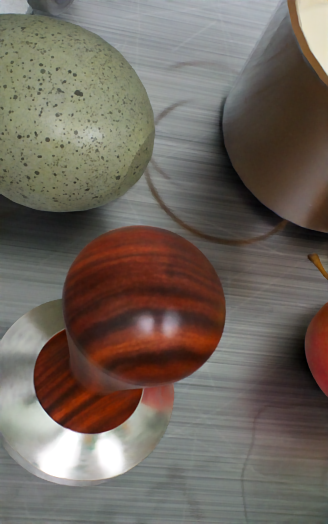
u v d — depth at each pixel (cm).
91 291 18.4
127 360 18.3
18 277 28.0
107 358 18.4
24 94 24.2
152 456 26.9
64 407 24.2
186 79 33.2
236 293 30.1
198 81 33.4
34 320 26.0
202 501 26.7
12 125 24.4
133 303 18.1
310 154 27.9
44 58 24.5
